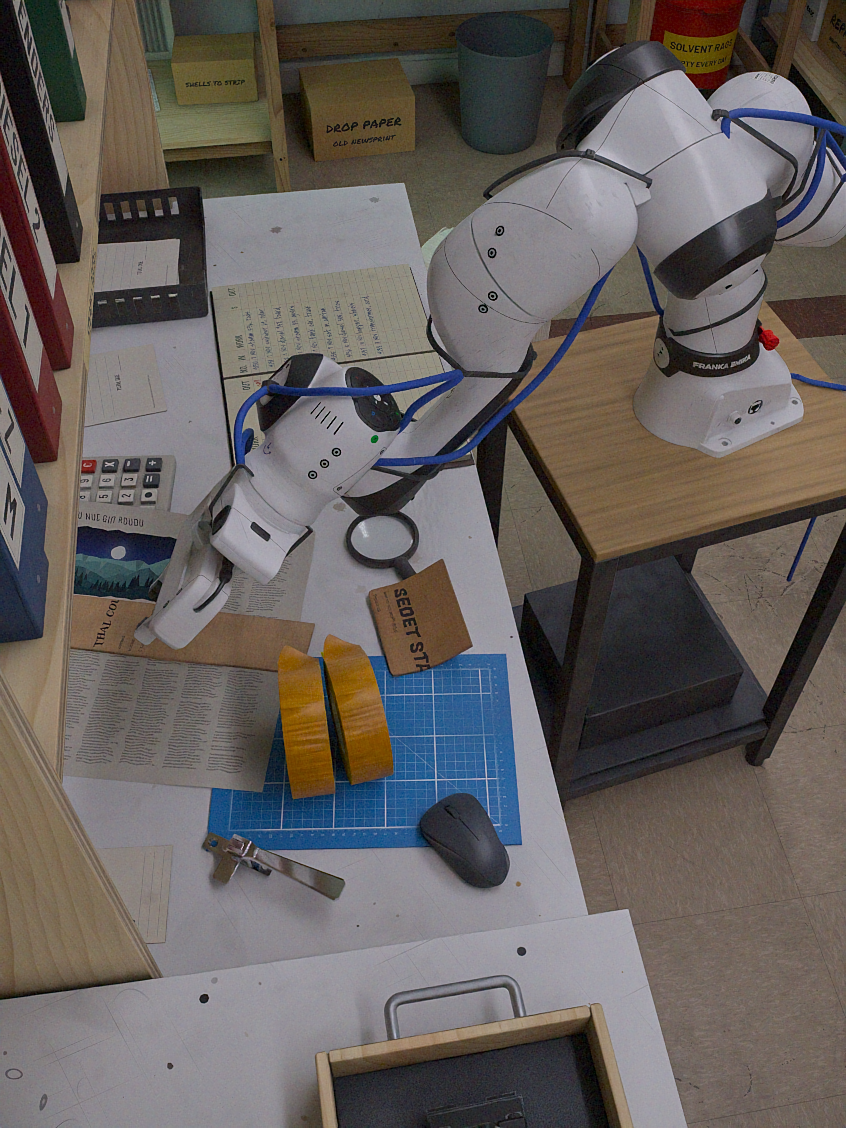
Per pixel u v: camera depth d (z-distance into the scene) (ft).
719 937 5.810
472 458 4.533
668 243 2.931
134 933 2.588
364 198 5.745
